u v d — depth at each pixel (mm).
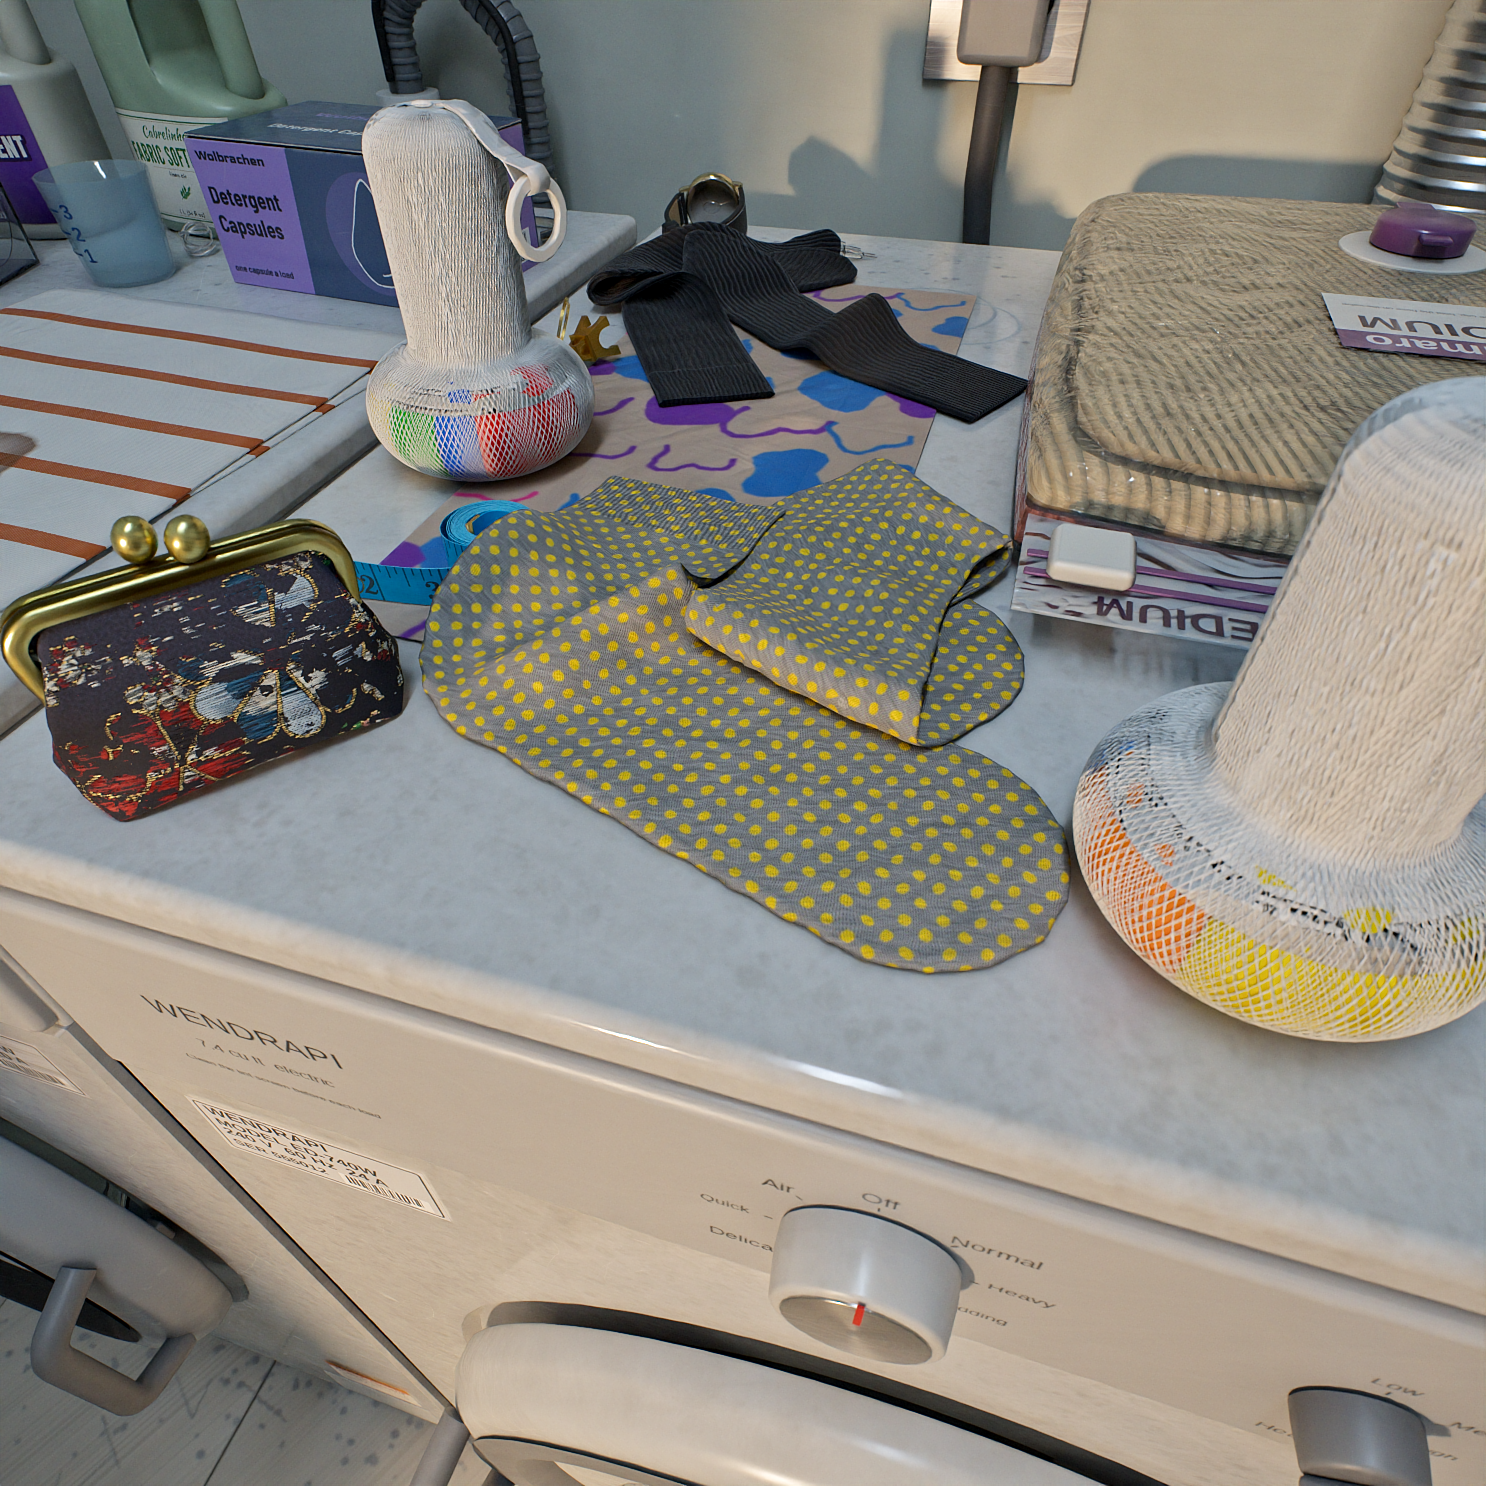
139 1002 303
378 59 838
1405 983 190
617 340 544
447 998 236
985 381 488
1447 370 375
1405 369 375
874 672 288
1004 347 536
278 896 251
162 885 254
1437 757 175
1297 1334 220
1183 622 295
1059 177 749
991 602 351
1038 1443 392
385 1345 705
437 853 262
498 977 233
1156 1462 331
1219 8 655
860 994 229
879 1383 400
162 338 539
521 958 237
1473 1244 188
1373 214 541
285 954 247
